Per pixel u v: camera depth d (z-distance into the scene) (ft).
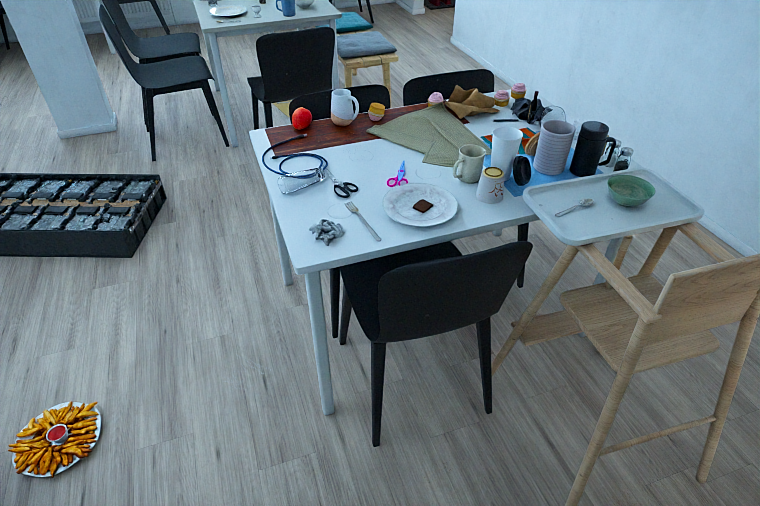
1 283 7.685
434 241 4.587
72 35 10.066
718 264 3.567
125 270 7.888
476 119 6.311
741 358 4.312
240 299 7.396
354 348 6.700
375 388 5.229
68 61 10.320
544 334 5.523
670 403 6.043
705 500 5.186
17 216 8.223
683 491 5.256
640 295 3.853
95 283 7.672
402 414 5.955
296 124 6.018
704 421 4.752
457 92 6.437
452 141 5.795
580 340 6.777
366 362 6.527
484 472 5.422
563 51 11.030
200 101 12.585
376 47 10.797
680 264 7.909
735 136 7.790
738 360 4.332
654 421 5.865
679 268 7.839
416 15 17.916
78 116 11.022
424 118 6.235
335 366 6.482
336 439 5.721
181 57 10.756
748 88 7.444
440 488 5.296
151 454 5.601
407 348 6.694
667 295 3.583
